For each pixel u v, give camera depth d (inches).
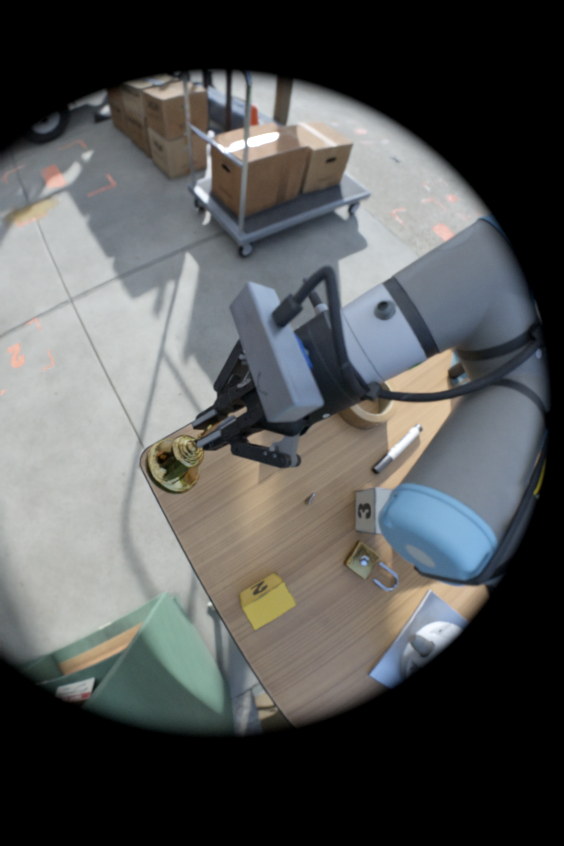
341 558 17.95
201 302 60.52
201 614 41.09
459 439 5.80
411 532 5.25
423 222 70.95
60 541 44.56
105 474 48.36
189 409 52.32
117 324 58.73
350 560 17.32
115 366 55.39
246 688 37.23
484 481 4.96
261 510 19.06
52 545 44.31
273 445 9.44
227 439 10.77
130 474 48.37
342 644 16.12
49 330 58.44
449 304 5.96
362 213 71.17
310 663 15.77
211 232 67.87
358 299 7.59
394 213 71.75
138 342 57.21
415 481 5.82
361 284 62.39
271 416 6.53
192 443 12.53
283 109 72.91
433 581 17.21
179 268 63.83
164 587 42.42
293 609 16.95
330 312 5.93
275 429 9.44
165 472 12.77
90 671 20.40
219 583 17.54
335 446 20.52
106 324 58.75
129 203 72.32
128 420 51.75
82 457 49.35
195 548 18.27
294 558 18.01
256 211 60.60
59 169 80.02
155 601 37.75
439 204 74.65
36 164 82.32
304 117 91.84
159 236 67.53
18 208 73.59
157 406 52.54
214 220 69.42
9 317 59.85
